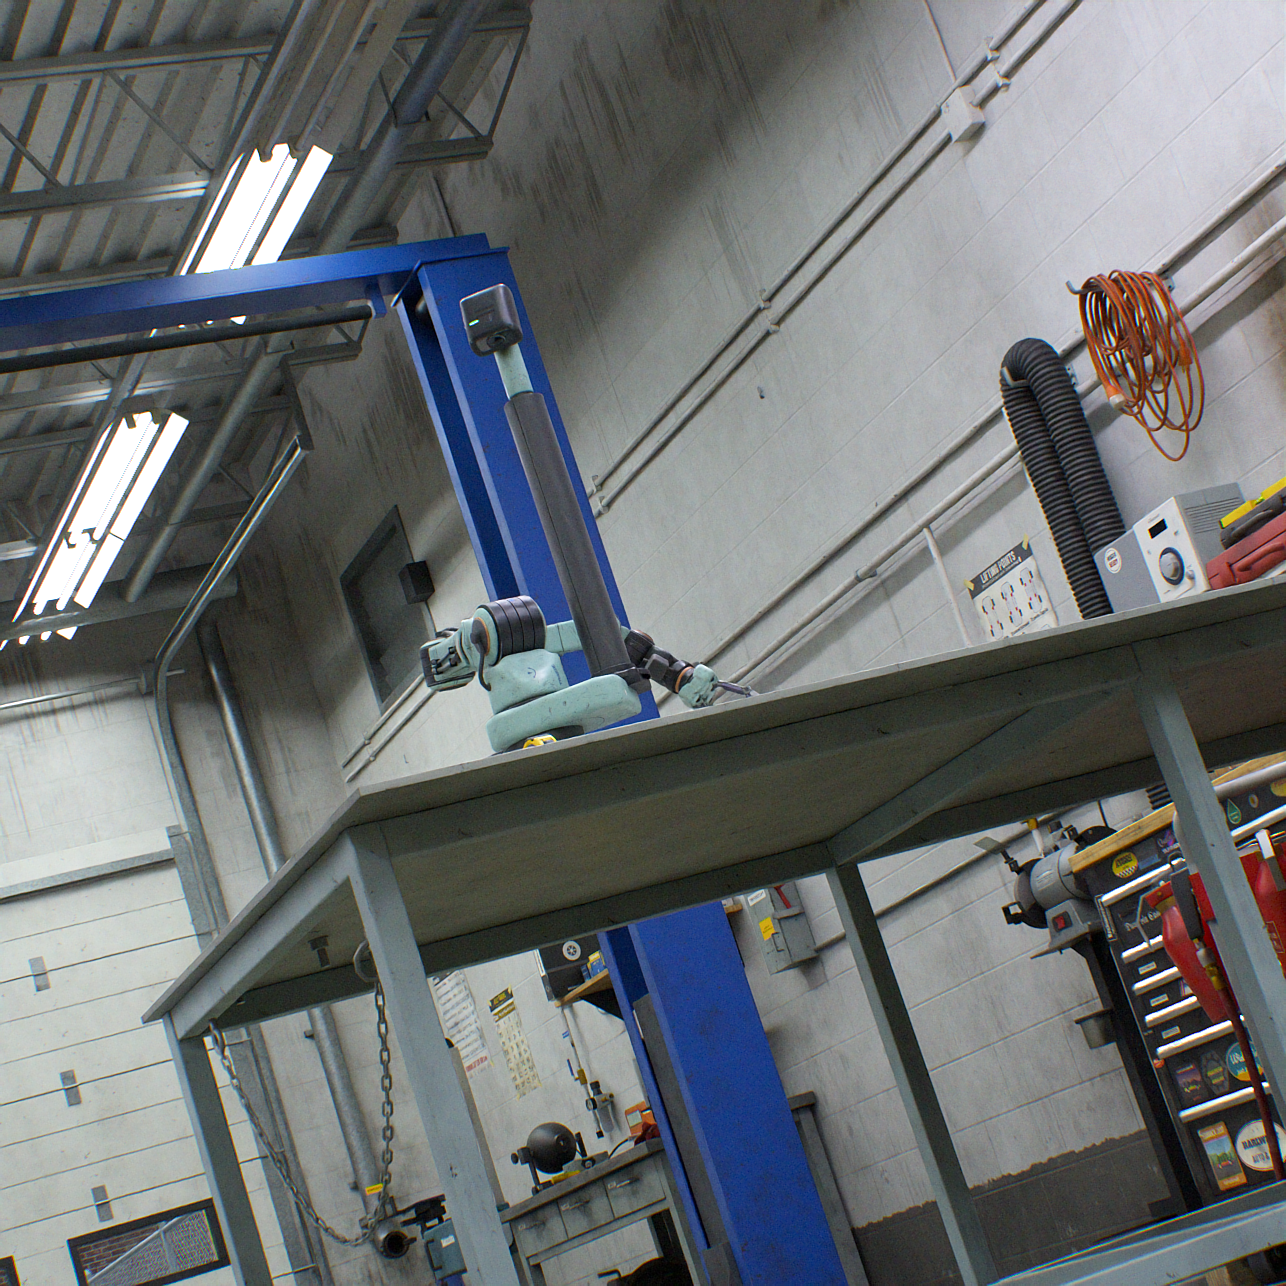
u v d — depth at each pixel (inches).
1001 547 305.04
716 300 351.56
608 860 136.62
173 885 490.51
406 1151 492.49
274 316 383.50
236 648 512.41
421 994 107.38
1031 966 315.69
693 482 366.41
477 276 343.39
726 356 352.01
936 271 306.12
